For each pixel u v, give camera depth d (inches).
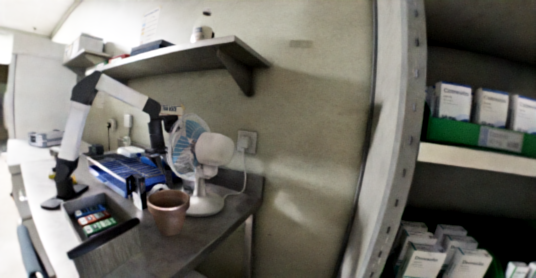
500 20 8.98
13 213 38.76
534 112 6.72
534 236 10.12
